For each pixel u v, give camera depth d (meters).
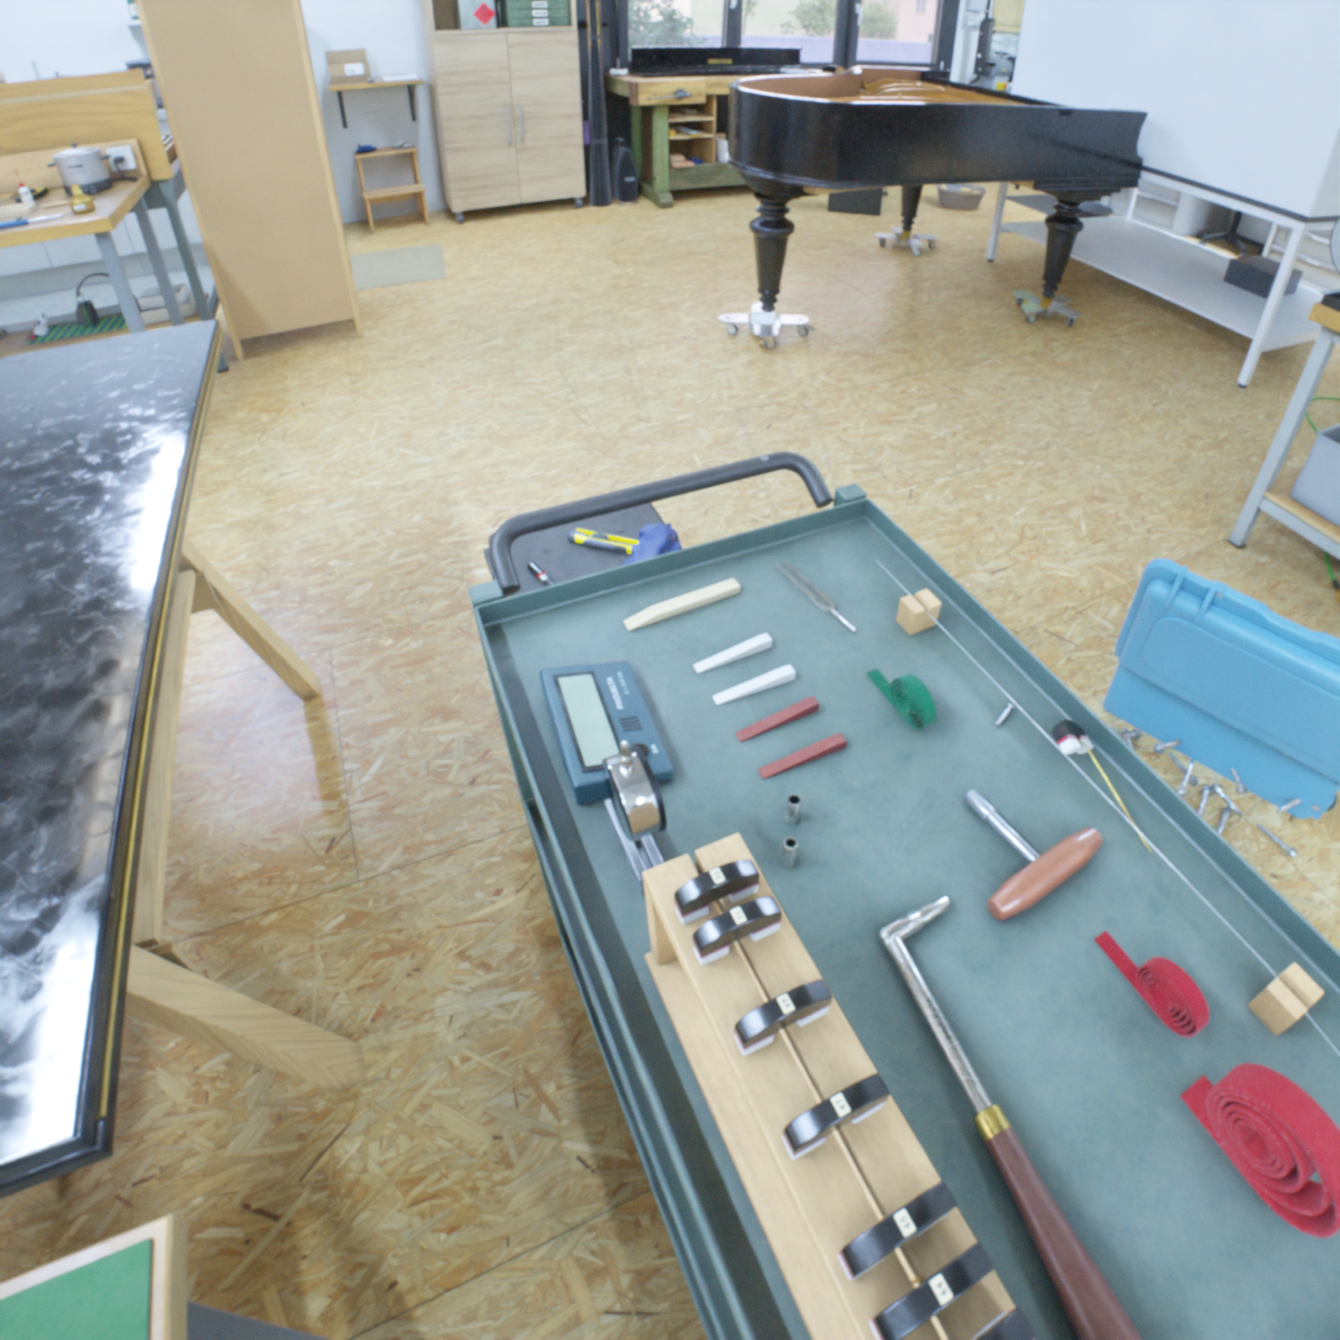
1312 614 2.050
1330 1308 0.321
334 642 1.852
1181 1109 0.402
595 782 0.560
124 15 3.808
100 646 0.753
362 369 3.113
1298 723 1.321
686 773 0.601
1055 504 2.465
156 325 2.865
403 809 1.487
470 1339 0.835
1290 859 1.428
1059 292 4.207
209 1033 0.854
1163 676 1.510
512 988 1.216
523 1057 1.127
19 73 3.706
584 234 4.734
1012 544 2.283
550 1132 1.042
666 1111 0.403
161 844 0.935
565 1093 1.088
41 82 2.264
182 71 2.527
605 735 0.598
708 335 3.460
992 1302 0.259
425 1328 0.840
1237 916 0.500
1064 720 0.610
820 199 5.677
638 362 3.208
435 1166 0.992
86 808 0.598
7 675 0.708
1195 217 5.494
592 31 4.679
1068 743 0.589
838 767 0.610
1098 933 0.494
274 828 1.425
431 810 1.490
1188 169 3.240
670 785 0.591
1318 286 4.606
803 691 0.675
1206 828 0.537
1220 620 1.333
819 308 3.785
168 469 1.039
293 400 2.882
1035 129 3.017
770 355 3.305
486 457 2.577
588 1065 1.124
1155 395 3.178
